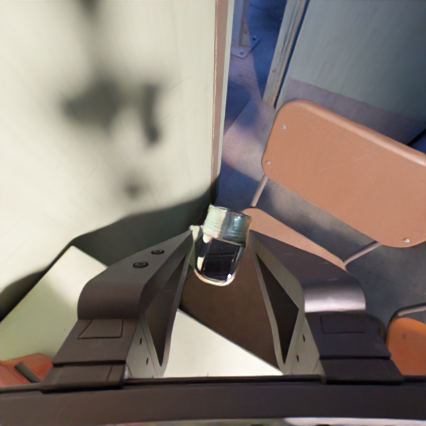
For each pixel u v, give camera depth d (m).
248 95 1.640
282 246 0.107
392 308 1.066
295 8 1.112
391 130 1.350
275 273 0.096
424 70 1.075
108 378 0.056
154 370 0.085
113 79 0.307
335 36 1.104
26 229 0.295
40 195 0.290
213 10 0.436
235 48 1.859
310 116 0.411
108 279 0.074
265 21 2.085
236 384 0.057
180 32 0.381
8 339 0.303
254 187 1.304
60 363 0.059
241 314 0.600
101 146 0.342
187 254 0.131
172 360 0.303
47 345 0.302
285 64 1.344
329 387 0.055
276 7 2.201
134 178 0.460
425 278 1.138
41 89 0.237
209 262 0.120
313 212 1.259
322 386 0.055
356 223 0.514
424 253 1.196
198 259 0.122
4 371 0.230
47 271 0.363
